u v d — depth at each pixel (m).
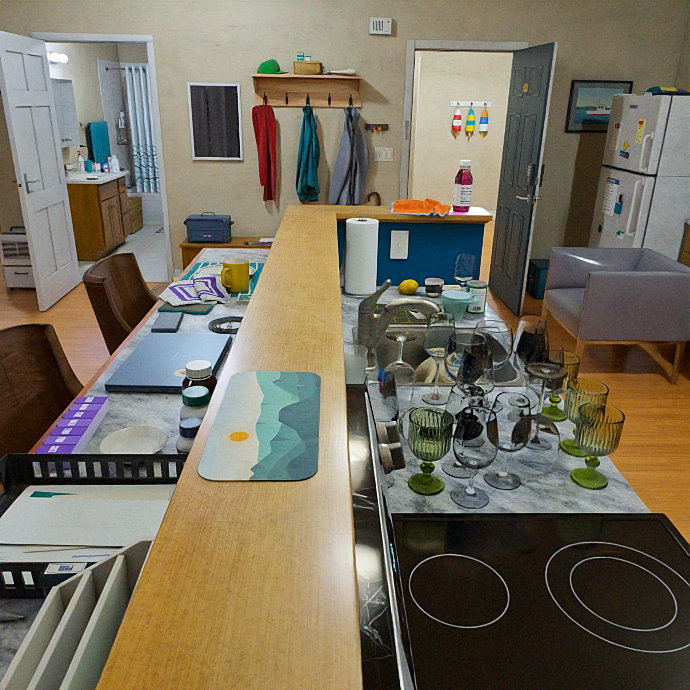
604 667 0.834
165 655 0.486
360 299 2.381
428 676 0.816
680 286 3.617
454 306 2.124
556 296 4.141
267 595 0.546
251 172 5.408
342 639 0.503
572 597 0.952
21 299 5.246
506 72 8.468
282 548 0.604
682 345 3.777
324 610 0.531
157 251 6.947
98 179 6.253
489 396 1.613
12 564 0.748
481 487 1.230
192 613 0.526
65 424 1.125
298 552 0.599
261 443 0.783
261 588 0.554
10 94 4.391
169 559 0.586
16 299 5.243
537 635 0.883
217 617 0.522
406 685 0.528
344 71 4.914
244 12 4.944
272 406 0.878
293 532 0.626
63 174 5.339
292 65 5.097
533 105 4.642
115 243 7.002
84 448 1.105
